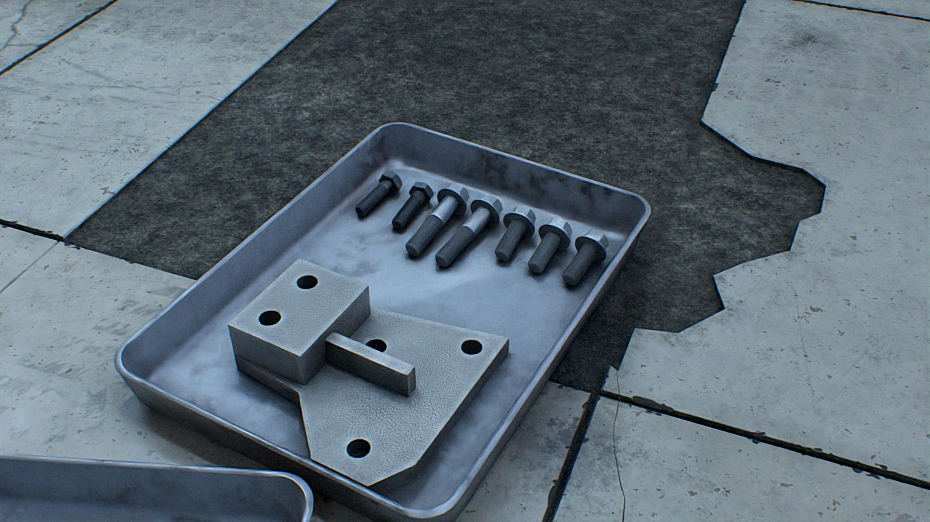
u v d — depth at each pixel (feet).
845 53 2.866
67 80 2.713
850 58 2.842
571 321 1.792
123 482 1.543
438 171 2.331
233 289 1.957
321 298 1.809
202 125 2.555
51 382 1.815
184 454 1.684
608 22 3.048
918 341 1.914
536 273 2.050
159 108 2.597
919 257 2.120
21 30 2.953
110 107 2.599
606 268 2.062
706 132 2.542
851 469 1.667
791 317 1.967
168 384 1.795
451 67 2.812
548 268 2.063
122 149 2.439
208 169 2.394
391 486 1.607
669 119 2.592
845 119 2.573
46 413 1.755
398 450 1.628
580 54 2.879
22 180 2.330
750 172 2.398
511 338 1.896
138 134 2.494
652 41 2.948
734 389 1.811
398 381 1.710
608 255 2.099
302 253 2.098
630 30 3.005
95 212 2.243
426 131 2.306
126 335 1.915
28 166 2.377
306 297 1.811
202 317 1.893
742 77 2.749
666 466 1.670
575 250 2.112
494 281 2.029
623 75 2.780
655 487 1.635
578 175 2.383
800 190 2.339
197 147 2.472
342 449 1.629
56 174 2.351
